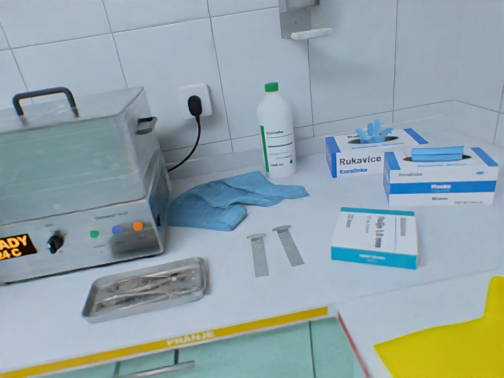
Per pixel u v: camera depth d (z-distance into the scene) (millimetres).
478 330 425
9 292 648
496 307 447
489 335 417
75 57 875
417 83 1014
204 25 881
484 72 915
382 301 500
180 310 542
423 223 655
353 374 665
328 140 939
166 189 825
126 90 762
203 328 504
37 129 542
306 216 737
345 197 786
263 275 586
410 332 448
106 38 866
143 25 864
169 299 540
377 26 934
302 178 909
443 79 1019
